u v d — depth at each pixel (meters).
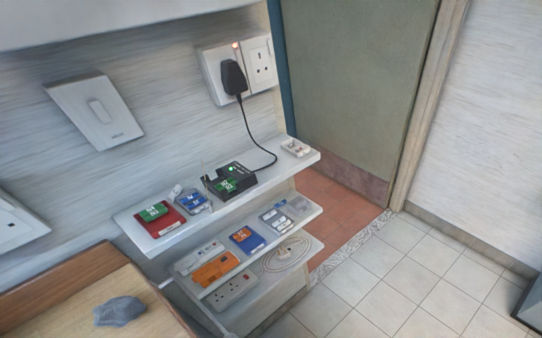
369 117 1.446
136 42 0.381
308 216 0.764
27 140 0.359
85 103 0.361
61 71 0.345
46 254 0.453
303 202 0.769
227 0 0.373
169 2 0.331
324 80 1.483
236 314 0.785
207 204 0.505
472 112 1.173
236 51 0.454
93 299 0.507
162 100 0.445
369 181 1.773
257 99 0.570
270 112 0.612
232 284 0.801
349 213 1.832
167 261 0.646
